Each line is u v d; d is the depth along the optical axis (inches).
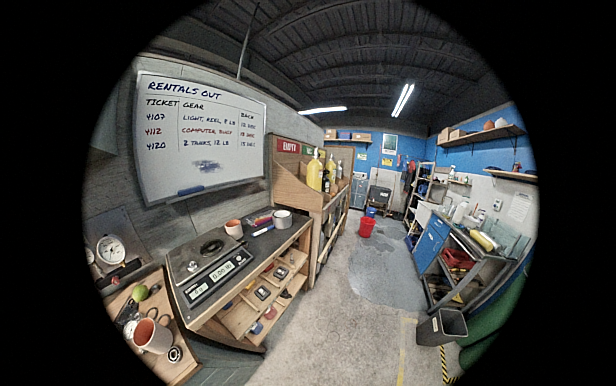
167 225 11.56
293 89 72.62
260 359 13.98
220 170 19.53
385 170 114.05
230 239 15.96
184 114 9.70
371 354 16.57
